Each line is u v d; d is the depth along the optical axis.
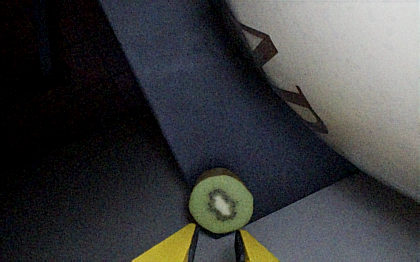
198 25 0.222
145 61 0.221
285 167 0.276
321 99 0.091
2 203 0.693
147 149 0.645
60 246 0.395
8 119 0.993
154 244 0.321
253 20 0.096
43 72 0.790
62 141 1.054
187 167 0.254
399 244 0.209
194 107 0.240
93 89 1.025
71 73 0.995
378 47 0.052
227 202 0.230
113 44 0.997
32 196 0.652
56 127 1.035
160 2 0.212
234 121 0.251
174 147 0.246
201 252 0.281
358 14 0.052
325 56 0.071
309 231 0.254
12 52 0.938
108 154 0.730
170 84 0.230
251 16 0.096
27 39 0.936
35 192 0.672
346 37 0.058
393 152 0.077
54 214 0.507
